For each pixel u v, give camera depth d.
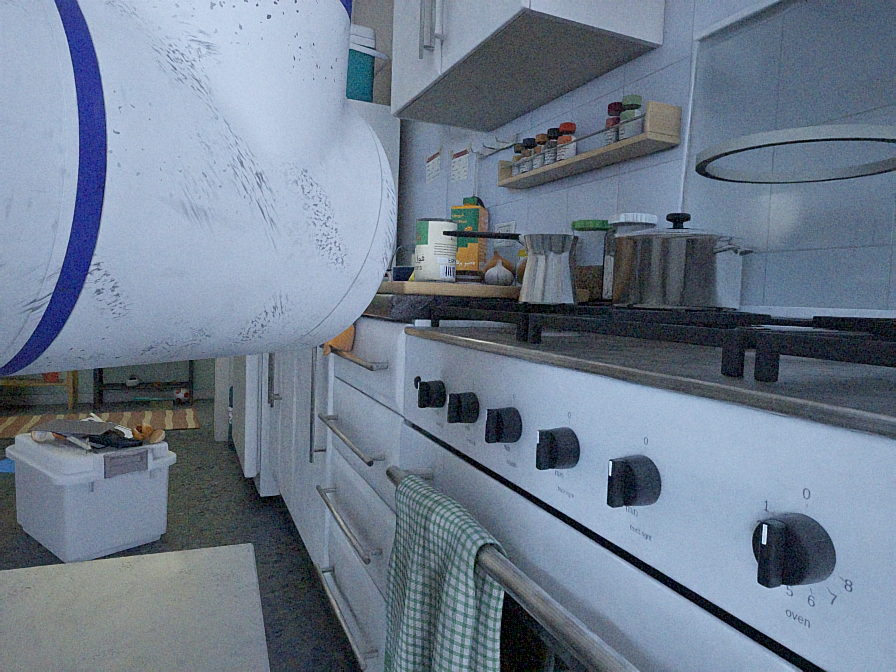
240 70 0.231
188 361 4.718
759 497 0.368
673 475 0.432
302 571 1.909
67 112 0.175
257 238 0.244
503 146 1.868
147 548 2.033
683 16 1.213
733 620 0.410
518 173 1.693
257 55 0.235
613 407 0.493
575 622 0.444
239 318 0.263
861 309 0.819
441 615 0.598
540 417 0.594
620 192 1.383
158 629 0.274
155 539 2.095
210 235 0.224
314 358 1.439
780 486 0.355
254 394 2.446
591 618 0.507
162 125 0.202
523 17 1.163
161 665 0.248
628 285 0.939
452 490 0.771
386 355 1.040
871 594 0.307
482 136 2.030
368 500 1.132
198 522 2.273
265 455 2.482
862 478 0.312
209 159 0.218
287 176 0.252
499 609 0.587
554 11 1.150
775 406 0.352
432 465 0.833
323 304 0.302
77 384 4.386
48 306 0.189
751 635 0.392
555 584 0.557
